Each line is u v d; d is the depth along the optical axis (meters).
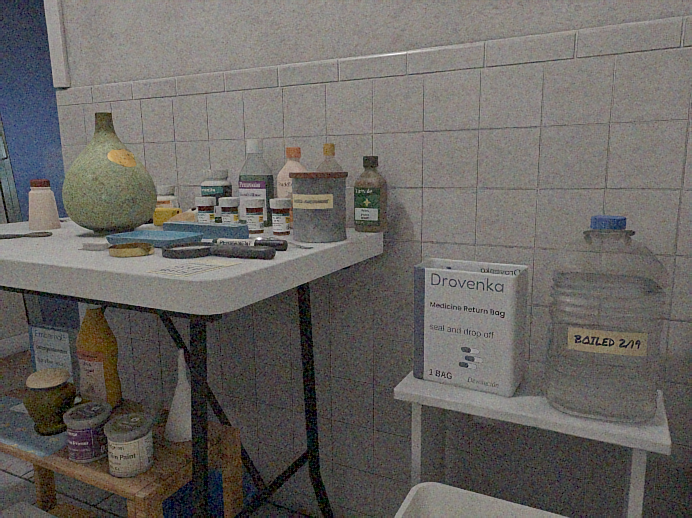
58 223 1.197
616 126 0.904
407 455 1.190
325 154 1.070
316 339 1.253
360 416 1.231
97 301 0.820
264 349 1.330
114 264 0.749
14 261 0.802
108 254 0.836
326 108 1.147
